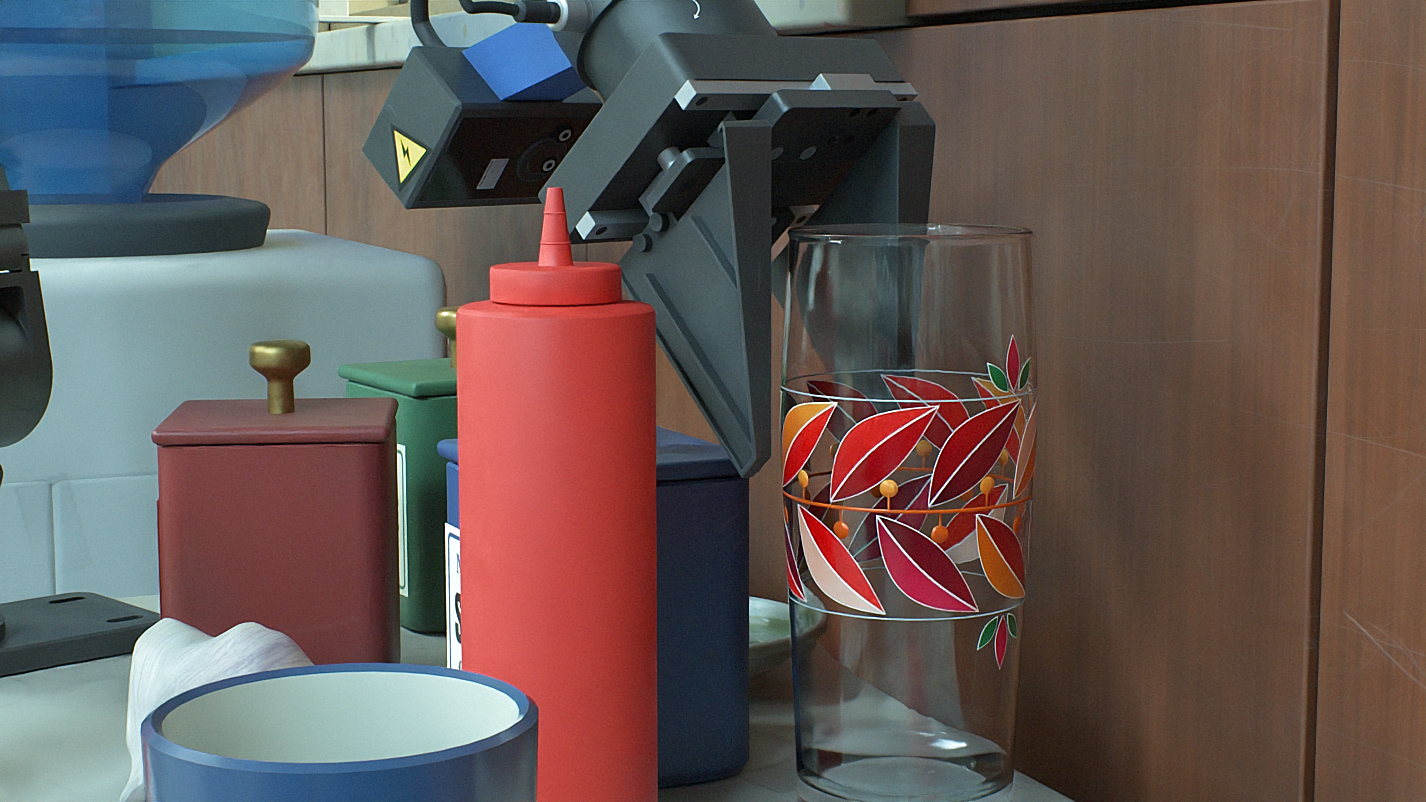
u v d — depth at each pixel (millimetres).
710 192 643
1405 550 581
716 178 641
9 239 825
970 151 780
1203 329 657
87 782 704
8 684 826
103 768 720
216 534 761
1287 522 625
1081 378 721
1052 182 731
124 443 1064
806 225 699
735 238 622
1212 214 650
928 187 684
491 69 732
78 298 1048
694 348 650
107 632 865
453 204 752
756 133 625
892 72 689
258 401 827
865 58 685
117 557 1069
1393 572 585
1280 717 632
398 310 1108
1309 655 621
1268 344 629
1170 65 666
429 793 409
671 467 680
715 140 652
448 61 732
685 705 691
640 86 633
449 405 891
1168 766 685
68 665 854
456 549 717
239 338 1079
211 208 1142
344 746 476
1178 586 676
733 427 646
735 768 703
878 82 681
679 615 687
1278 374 625
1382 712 592
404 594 903
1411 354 575
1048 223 735
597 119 647
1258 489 636
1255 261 633
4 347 820
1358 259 592
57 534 1058
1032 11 768
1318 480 615
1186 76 659
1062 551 737
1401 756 586
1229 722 655
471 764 414
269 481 760
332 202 1686
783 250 707
